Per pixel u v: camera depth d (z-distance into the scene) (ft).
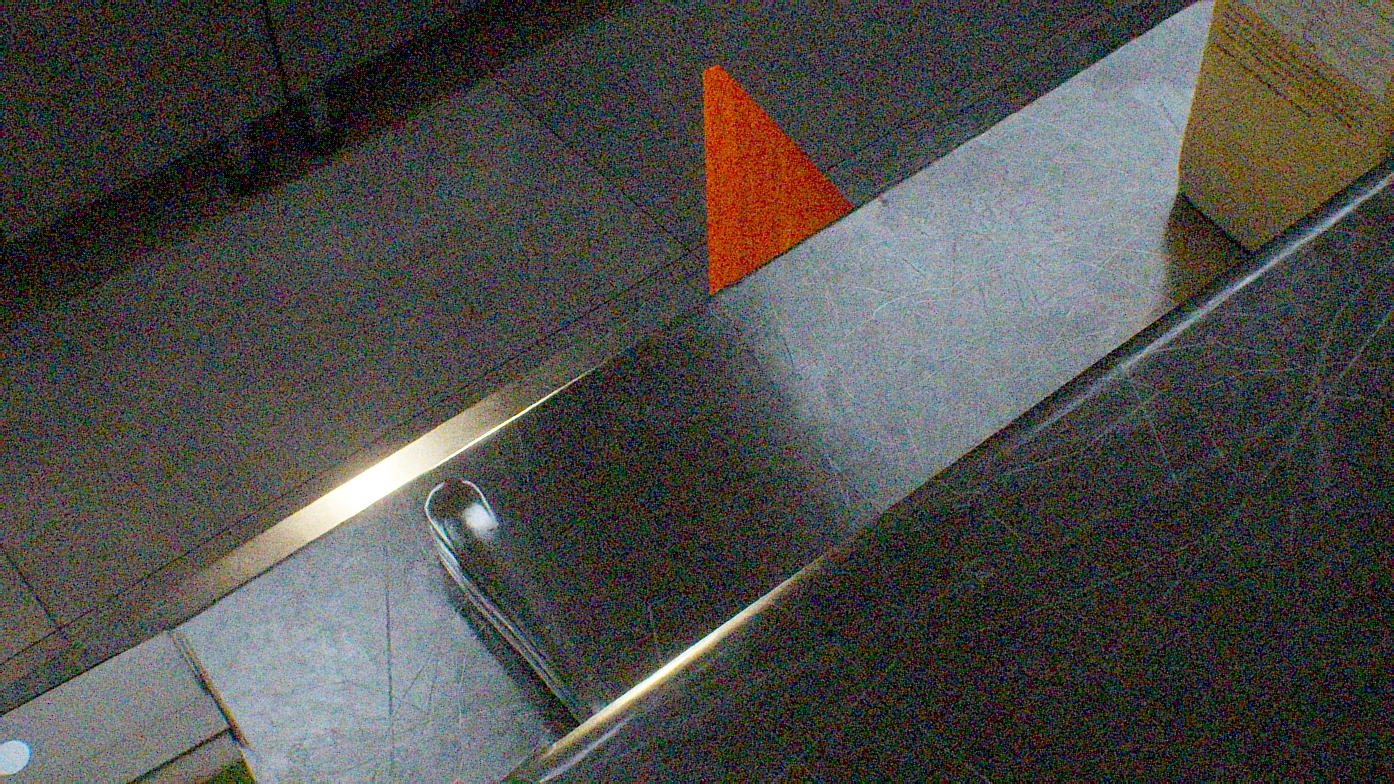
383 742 1.581
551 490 1.747
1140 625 0.570
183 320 7.815
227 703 1.609
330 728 1.591
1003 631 0.570
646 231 8.092
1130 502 0.599
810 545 1.701
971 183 1.996
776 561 1.691
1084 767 0.540
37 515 7.185
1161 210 1.965
